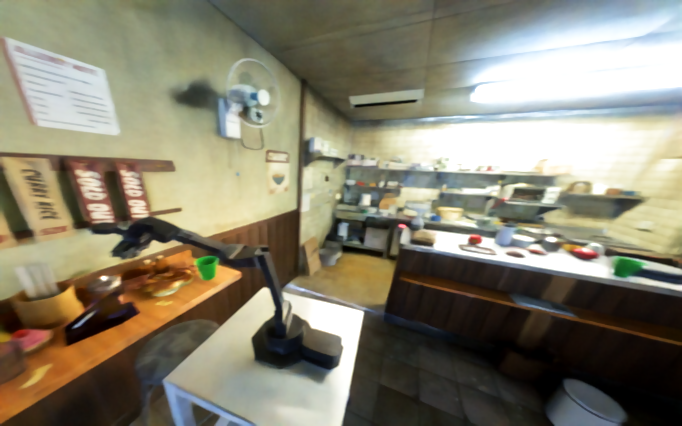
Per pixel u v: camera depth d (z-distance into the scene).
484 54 1.155
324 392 0.528
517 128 2.229
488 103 1.938
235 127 1.056
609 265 1.036
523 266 1.016
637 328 0.944
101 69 0.621
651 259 1.050
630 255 1.075
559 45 1.051
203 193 1.018
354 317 0.801
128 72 0.679
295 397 0.514
